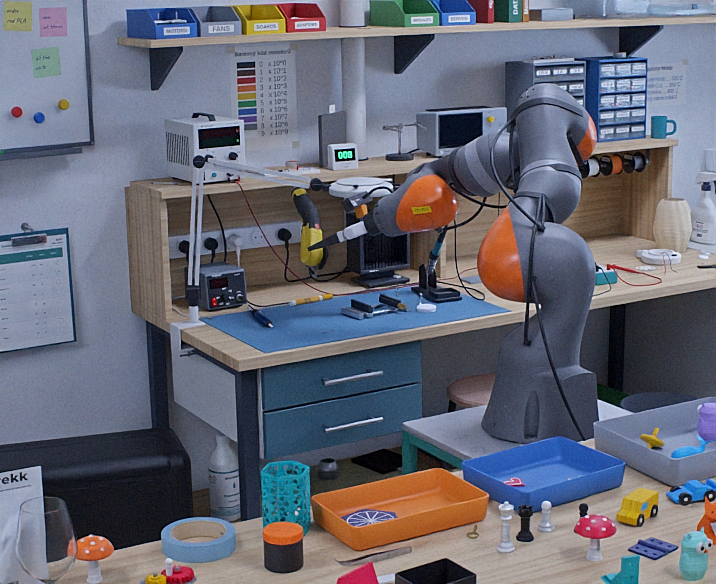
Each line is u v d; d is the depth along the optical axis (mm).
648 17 4431
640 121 4442
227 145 3660
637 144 4344
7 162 3618
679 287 3964
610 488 2106
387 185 3548
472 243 4407
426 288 3886
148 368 3906
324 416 3460
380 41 4115
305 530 1968
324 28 3761
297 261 4097
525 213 2831
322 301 3827
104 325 3849
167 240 3620
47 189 3688
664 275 4073
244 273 3787
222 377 3566
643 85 4432
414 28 3883
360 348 3450
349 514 2010
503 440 2869
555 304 2811
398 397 3562
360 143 4040
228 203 3946
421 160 4034
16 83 3578
